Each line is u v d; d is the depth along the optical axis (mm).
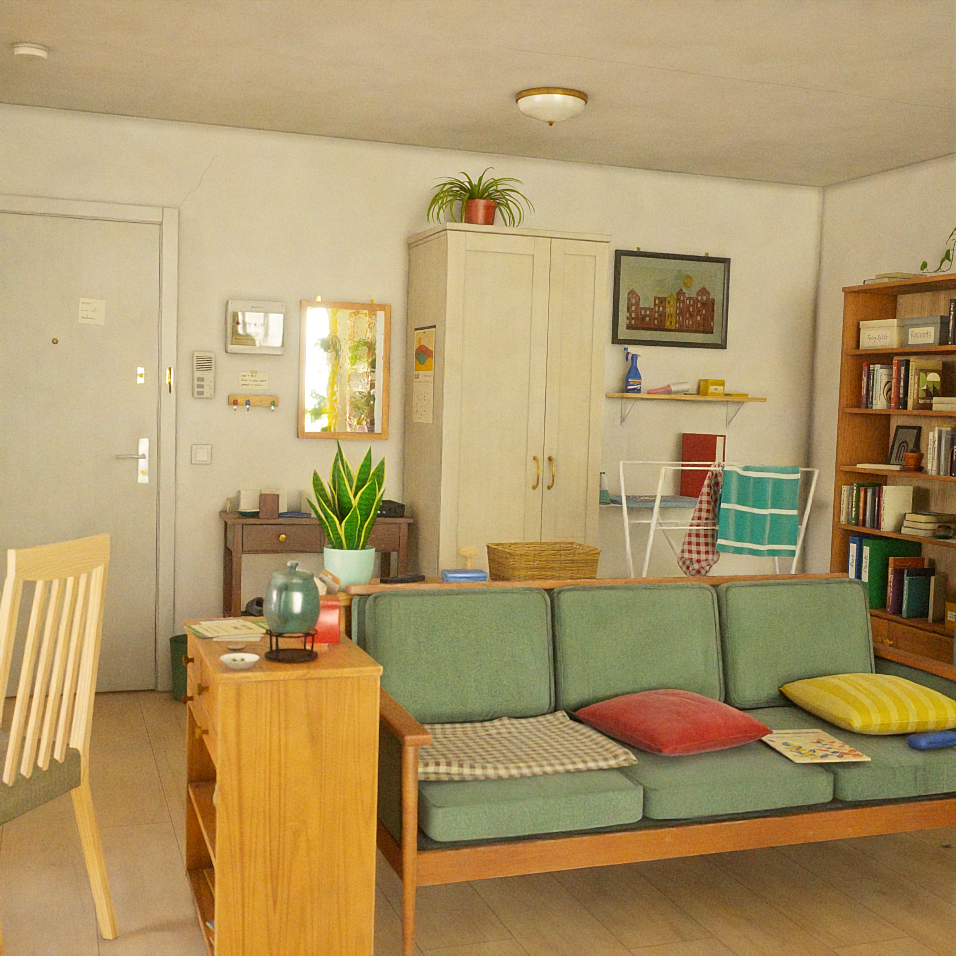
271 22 3718
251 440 5341
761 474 3946
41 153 4961
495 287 5059
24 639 5087
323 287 5395
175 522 5258
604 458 5926
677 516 6087
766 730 3191
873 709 3293
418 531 5341
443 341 5013
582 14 3551
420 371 5311
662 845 2970
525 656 3372
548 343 5150
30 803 2685
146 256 5131
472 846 2813
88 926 2964
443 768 2843
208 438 5277
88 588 2739
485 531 5130
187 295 5200
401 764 2739
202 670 2786
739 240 6083
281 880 2600
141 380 5162
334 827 2631
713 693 3570
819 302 6244
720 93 4403
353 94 4580
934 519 5156
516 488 5162
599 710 3256
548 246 5115
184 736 4612
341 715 2616
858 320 5576
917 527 5161
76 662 2761
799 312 6233
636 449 5981
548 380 5164
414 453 5406
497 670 3338
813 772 3079
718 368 6100
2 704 2532
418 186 5505
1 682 2516
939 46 3757
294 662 2643
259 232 5282
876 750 3207
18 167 4936
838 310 6093
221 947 2568
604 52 3930
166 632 5267
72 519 5114
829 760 3090
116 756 4336
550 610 3449
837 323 6100
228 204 5228
